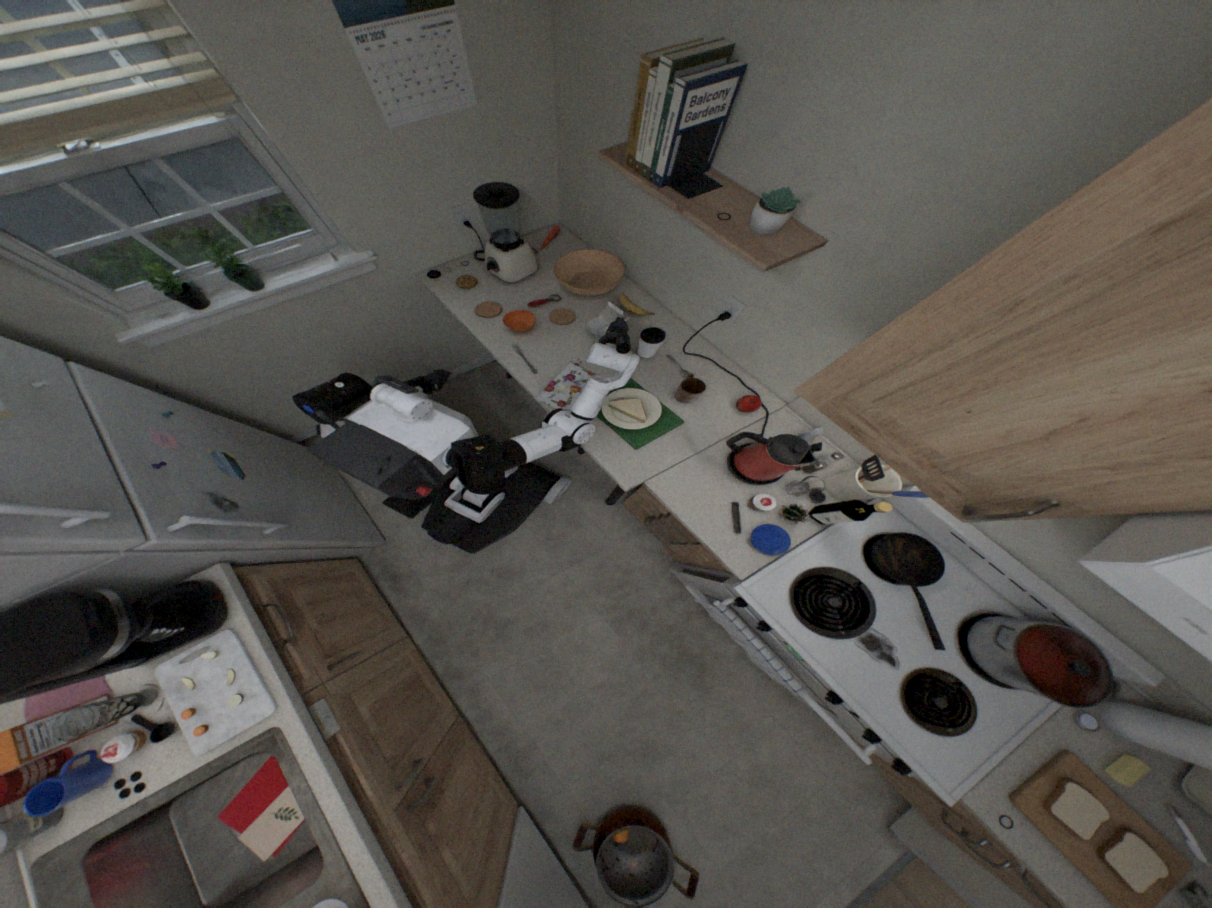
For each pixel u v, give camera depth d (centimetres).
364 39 91.3
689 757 167.2
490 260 149.3
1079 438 51.2
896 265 81.4
